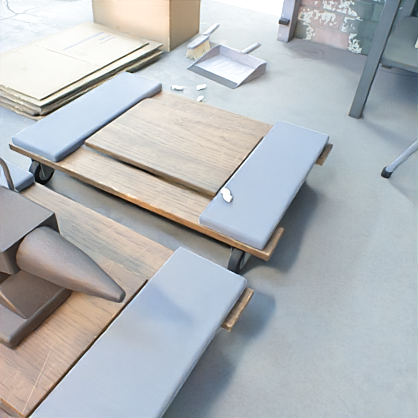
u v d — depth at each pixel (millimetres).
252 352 797
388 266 979
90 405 573
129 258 802
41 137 1042
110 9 1827
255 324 843
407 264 987
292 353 800
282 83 1660
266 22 2180
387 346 824
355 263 980
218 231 863
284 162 1024
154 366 620
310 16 1949
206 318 686
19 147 1047
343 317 867
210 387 742
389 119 1496
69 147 1025
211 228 868
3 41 1805
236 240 854
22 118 1359
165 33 1775
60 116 1120
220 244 999
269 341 816
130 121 1137
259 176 976
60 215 877
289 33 1964
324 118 1474
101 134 1082
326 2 1880
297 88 1635
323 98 1586
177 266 763
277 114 1475
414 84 1725
